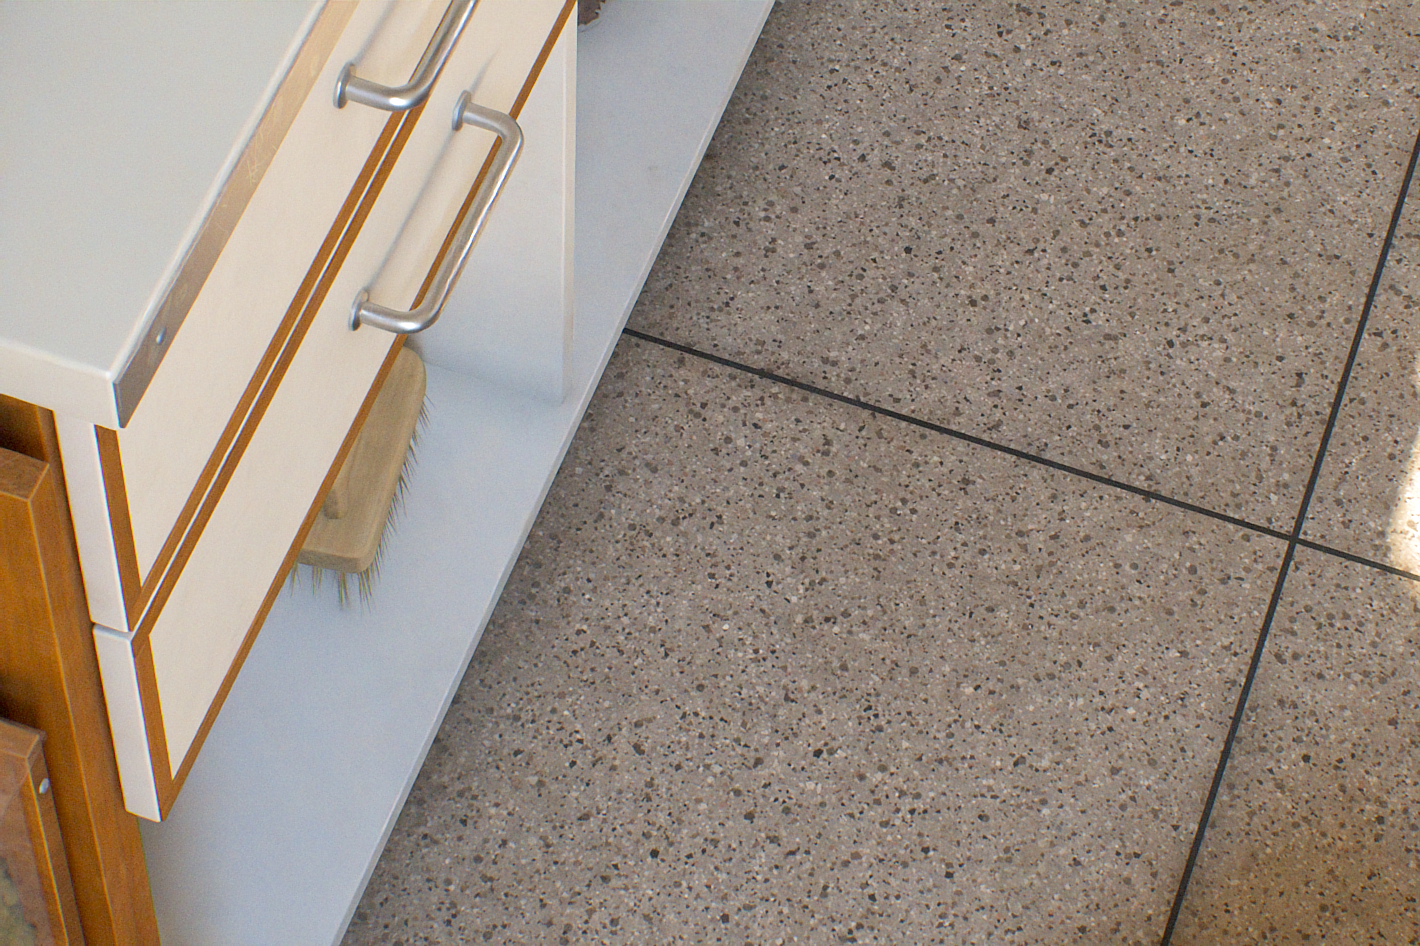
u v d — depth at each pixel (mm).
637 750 2276
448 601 2201
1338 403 2457
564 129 2075
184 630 1554
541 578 2341
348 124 1566
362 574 2166
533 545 2355
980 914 2227
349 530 2146
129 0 1415
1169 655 2339
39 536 1354
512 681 2298
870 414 2429
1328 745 2309
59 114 1382
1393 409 2458
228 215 1384
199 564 1547
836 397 2434
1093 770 2288
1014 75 2600
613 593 2339
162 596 1505
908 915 2223
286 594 2196
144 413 1419
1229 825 2272
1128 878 2247
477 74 1744
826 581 2354
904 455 2412
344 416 1698
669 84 2436
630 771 2267
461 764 2262
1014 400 2442
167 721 1569
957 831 2258
